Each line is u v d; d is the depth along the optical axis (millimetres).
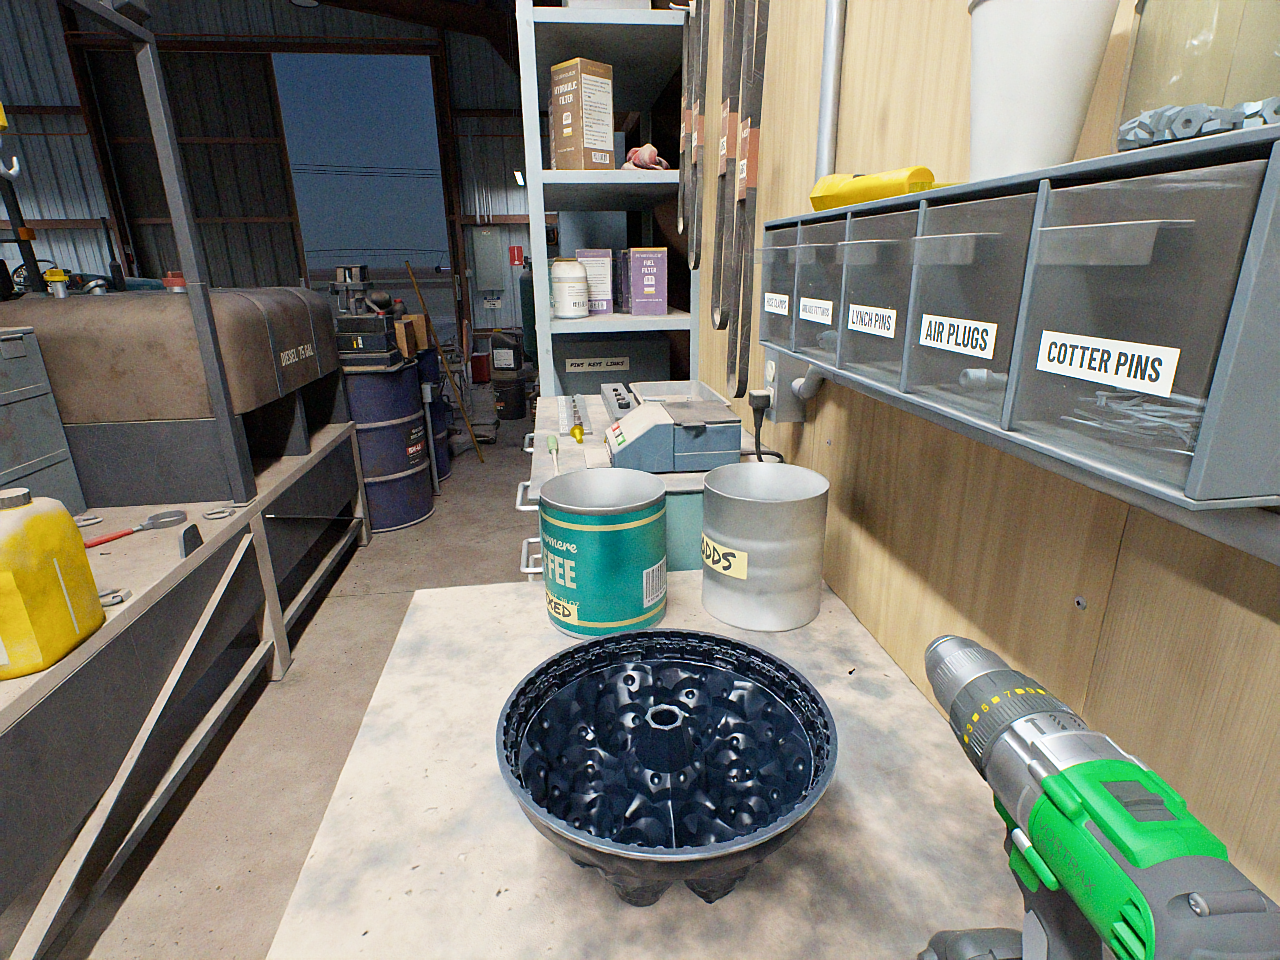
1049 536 501
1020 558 534
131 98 8703
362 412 3304
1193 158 274
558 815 503
